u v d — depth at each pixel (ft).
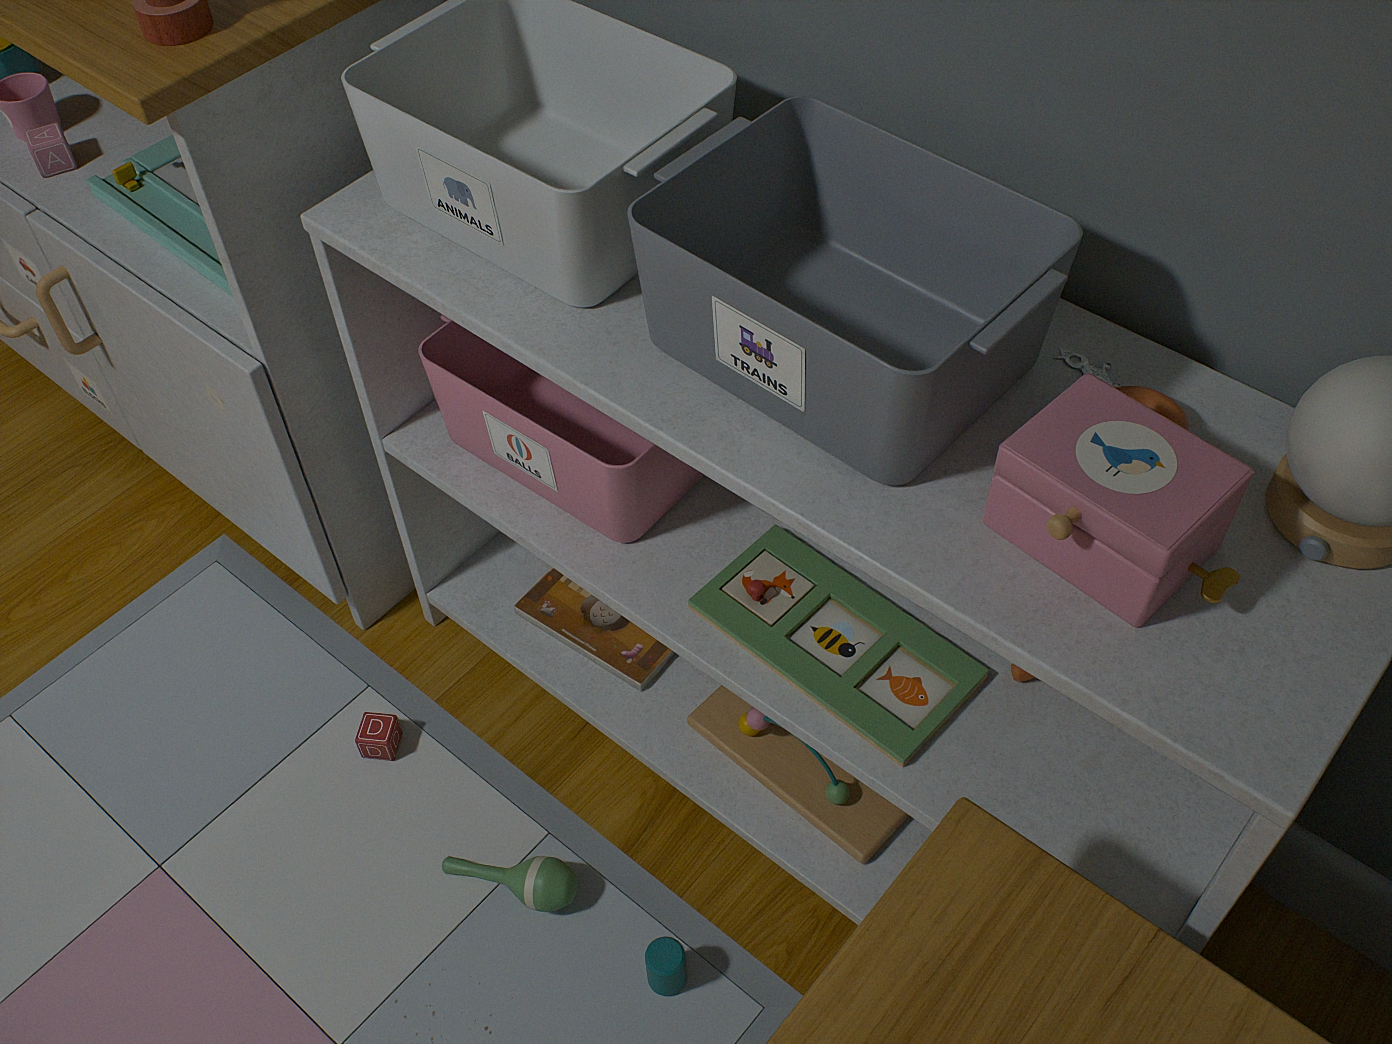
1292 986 4.357
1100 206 3.349
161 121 5.085
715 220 3.430
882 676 3.837
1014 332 3.039
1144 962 2.828
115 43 3.575
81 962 4.474
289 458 4.526
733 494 4.322
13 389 6.319
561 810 4.822
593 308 3.530
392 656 5.280
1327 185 2.920
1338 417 2.718
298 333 4.261
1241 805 3.567
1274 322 3.220
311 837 4.754
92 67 3.500
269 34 3.601
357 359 4.231
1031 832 3.531
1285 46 2.795
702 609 3.978
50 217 4.732
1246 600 2.868
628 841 4.743
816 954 4.462
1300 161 2.927
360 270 4.045
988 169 3.512
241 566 5.575
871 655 3.858
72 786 4.908
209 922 4.555
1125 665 2.768
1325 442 2.737
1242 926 4.491
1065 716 3.757
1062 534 2.717
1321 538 2.878
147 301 4.424
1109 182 3.288
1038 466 2.782
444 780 4.890
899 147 3.310
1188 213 3.193
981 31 3.266
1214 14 2.853
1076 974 2.814
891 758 3.676
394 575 5.331
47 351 5.725
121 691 5.171
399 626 5.374
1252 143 2.976
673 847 4.724
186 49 3.547
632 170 3.248
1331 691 2.716
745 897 4.597
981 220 3.258
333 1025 4.321
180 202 4.631
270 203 3.913
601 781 4.900
